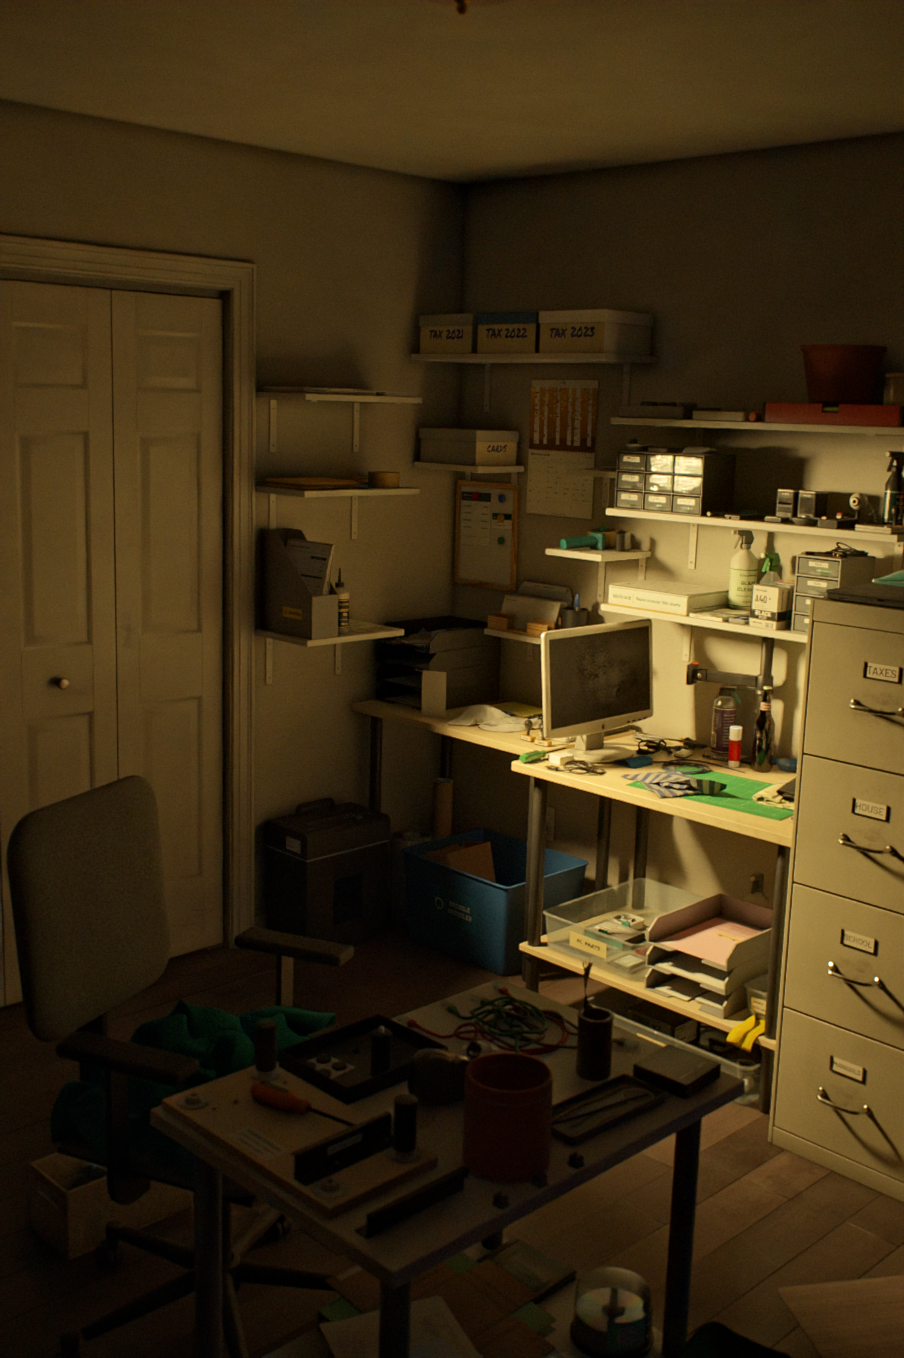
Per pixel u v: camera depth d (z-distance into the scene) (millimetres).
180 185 3947
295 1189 1837
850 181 3721
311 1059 2221
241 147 4067
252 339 4176
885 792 3077
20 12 2733
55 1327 2647
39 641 3898
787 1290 2825
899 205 3632
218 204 4043
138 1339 2620
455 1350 2241
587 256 4369
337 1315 2301
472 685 4695
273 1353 2261
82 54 3056
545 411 4554
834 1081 3250
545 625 4471
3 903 3937
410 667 4827
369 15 2677
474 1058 2083
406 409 4668
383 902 4629
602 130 3708
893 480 3628
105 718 4076
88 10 2704
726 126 3607
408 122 3683
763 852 4147
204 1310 2096
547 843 4764
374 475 4376
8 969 3980
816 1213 3104
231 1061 2513
